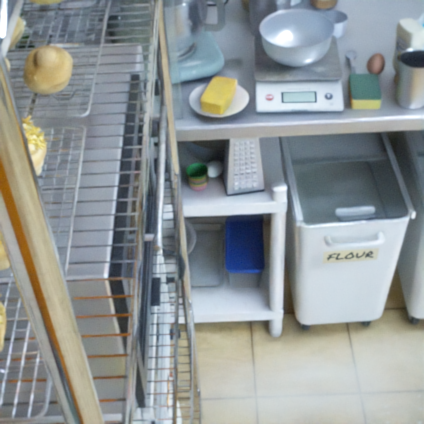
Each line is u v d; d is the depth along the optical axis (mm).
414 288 2142
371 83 1665
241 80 1756
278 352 2278
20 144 317
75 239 911
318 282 2078
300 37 1770
